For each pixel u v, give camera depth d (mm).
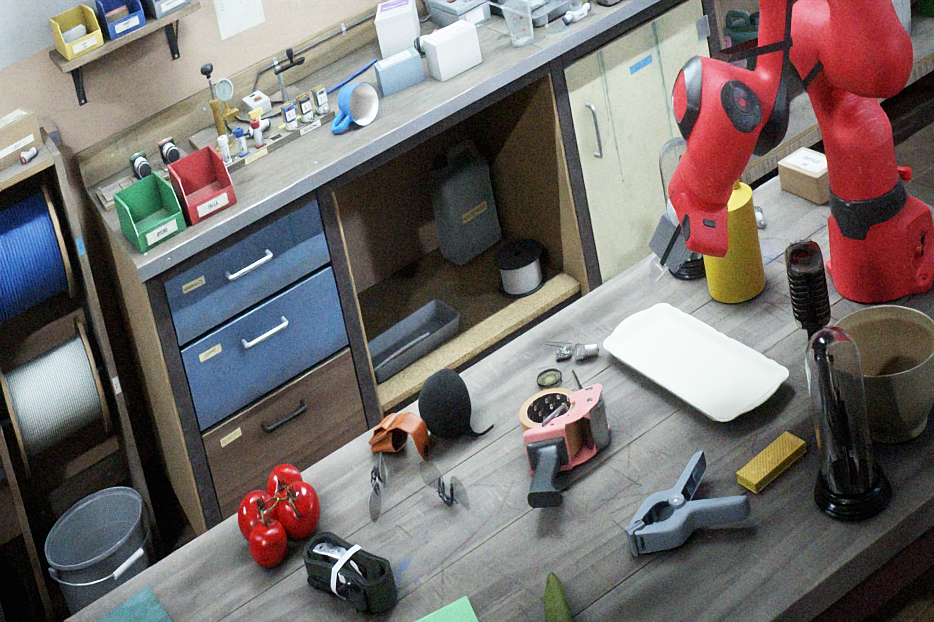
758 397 2038
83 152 3734
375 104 3493
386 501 2130
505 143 3966
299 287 3354
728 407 2043
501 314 3728
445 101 3441
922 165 4176
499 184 4088
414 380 3577
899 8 4393
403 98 3556
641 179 3747
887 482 1797
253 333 3316
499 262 3813
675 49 3750
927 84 4632
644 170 3748
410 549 2008
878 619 2101
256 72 3918
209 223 3242
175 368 3241
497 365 2369
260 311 3317
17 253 3443
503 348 2411
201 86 3886
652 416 2099
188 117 3848
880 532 1733
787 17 2019
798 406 2005
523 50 3578
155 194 3404
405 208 4197
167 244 3213
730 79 1952
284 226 3321
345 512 2140
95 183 3756
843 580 1709
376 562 1928
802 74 2188
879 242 2151
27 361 3606
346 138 3438
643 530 1831
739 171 1946
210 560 2144
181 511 3841
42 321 3765
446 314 3782
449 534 2009
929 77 4672
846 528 1759
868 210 2140
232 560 2125
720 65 2022
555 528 1944
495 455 2143
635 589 1786
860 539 1734
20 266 3443
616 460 2033
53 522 3836
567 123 3628
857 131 2132
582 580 1833
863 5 2055
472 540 1980
